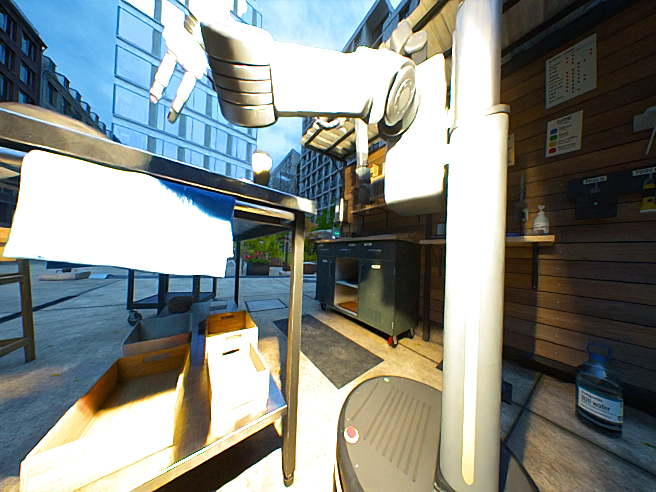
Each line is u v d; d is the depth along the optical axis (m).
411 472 0.467
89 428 0.519
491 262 0.390
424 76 0.467
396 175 0.520
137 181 0.327
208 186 0.458
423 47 0.590
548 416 1.049
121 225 0.314
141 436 0.459
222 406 0.600
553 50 1.283
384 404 0.678
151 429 0.470
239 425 0.566
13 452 0.712
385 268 1.724
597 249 1.110
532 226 1.335
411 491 0.429
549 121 1.285
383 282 1.737
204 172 0.452
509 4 1.169
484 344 0.393
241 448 0.778
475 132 0.415
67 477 0.389
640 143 1.011
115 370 0.673
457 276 0.429
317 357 1.493
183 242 0.370
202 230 0.392
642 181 0.993
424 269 1.988
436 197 0.491
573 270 1.179
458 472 0.415
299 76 0.297
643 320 0.986
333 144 2.802
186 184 0.442
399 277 1.683
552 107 1.277
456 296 0.430
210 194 0.399
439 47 1.452
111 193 0.306
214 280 2.564
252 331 0.981
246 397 0.653
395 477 0.454
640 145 1.011
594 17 1.333
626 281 1.030
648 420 1.066
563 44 1.246
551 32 1.525
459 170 0.434
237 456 0.747
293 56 0.280
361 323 2.343
